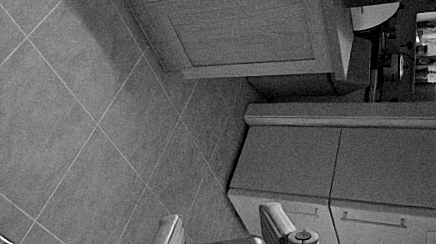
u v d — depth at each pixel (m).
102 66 1.638
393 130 2.478
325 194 2.348
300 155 2.604
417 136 2.389
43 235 1.396
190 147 2.267
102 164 1.647
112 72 1.691
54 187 1.435
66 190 1.483
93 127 1.599
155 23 1.804
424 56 4.013
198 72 1.861
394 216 2.144
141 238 1.885
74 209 1.519
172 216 0.231
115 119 1.712
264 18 1.515
